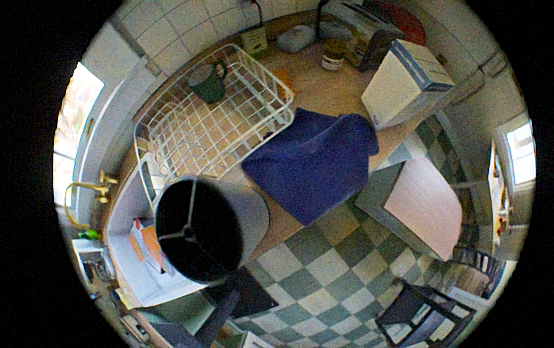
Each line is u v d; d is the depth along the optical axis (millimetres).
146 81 261
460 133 1106
